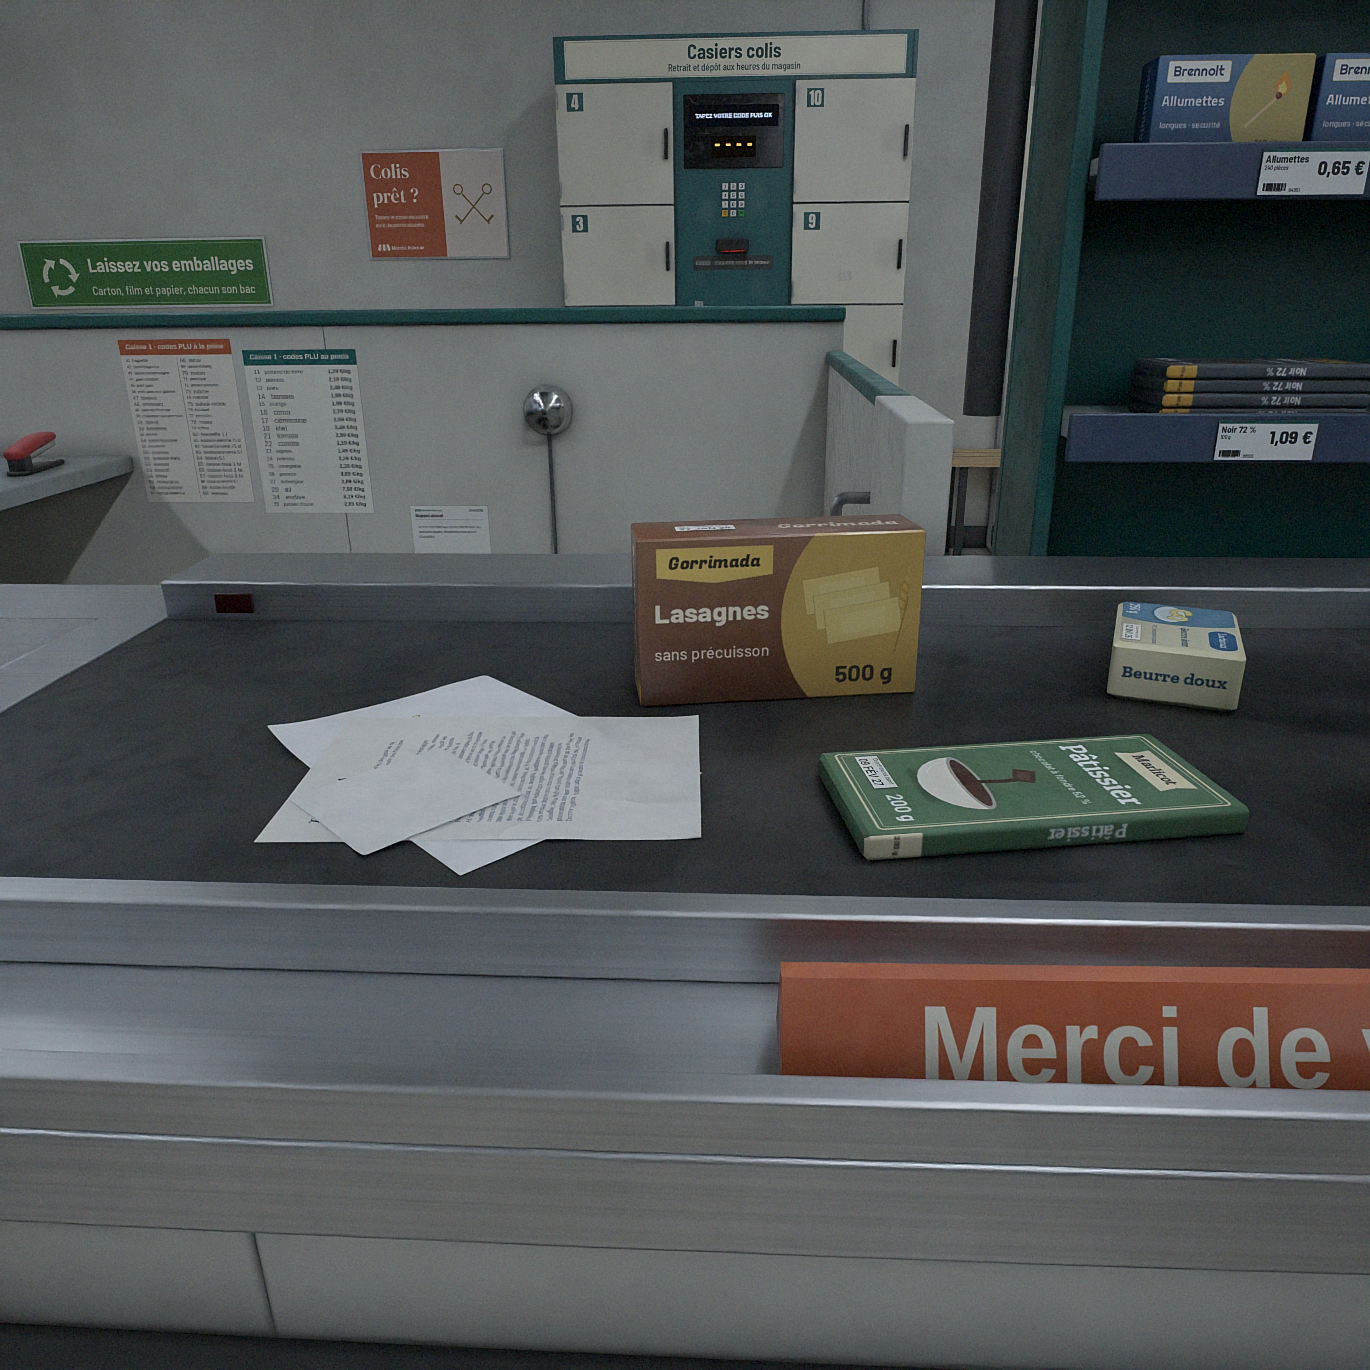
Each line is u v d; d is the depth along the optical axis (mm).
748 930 371
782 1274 335
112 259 4424
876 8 3957
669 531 620
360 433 1903
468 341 1836
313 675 694
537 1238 318
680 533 615
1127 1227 305
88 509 1982
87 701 653
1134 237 885
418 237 4330
